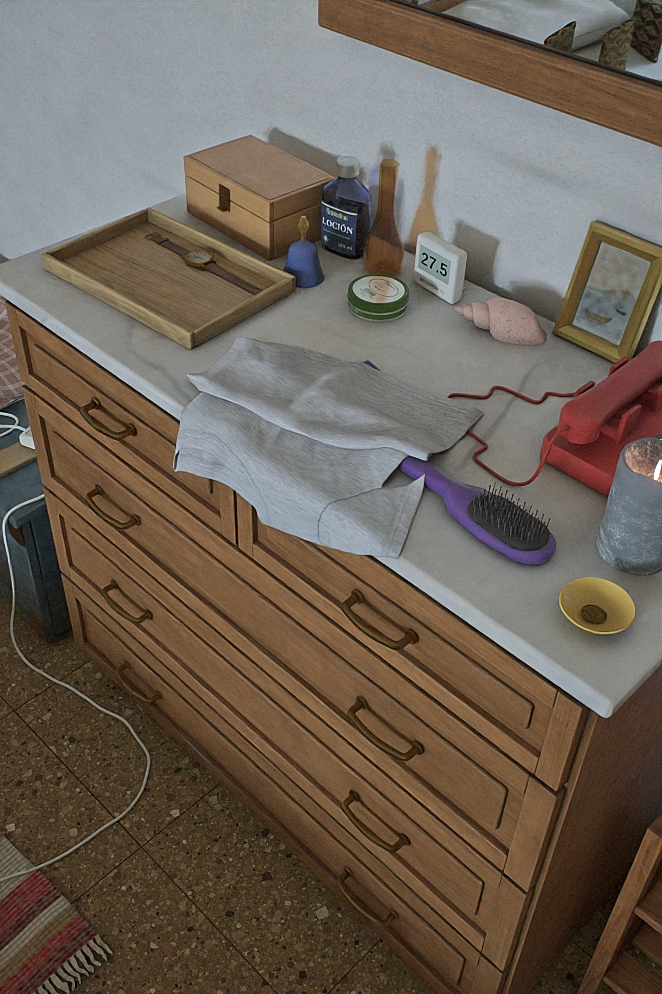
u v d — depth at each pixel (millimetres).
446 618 1046
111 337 1326
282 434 1181
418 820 1293
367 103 1473
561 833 1122
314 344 1326
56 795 1859
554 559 1044
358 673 1239
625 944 1578
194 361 1290
